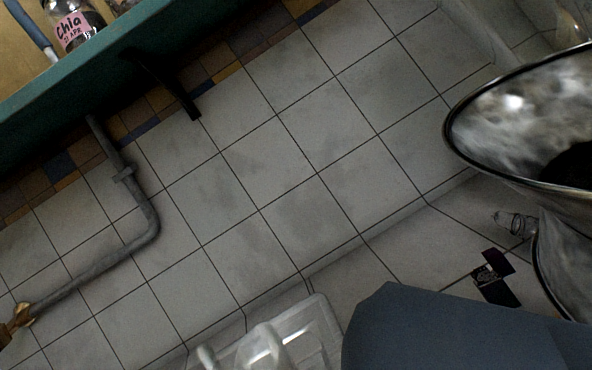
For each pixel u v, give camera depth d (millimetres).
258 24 506
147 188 516
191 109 500
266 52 504
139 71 458
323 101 490
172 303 503
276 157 494
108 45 301
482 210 396
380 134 478
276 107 498
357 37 489
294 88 496
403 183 471
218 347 462
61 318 523
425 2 479
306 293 452
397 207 471
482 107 175
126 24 299
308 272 481
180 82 517
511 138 164
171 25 357
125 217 518
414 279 366
